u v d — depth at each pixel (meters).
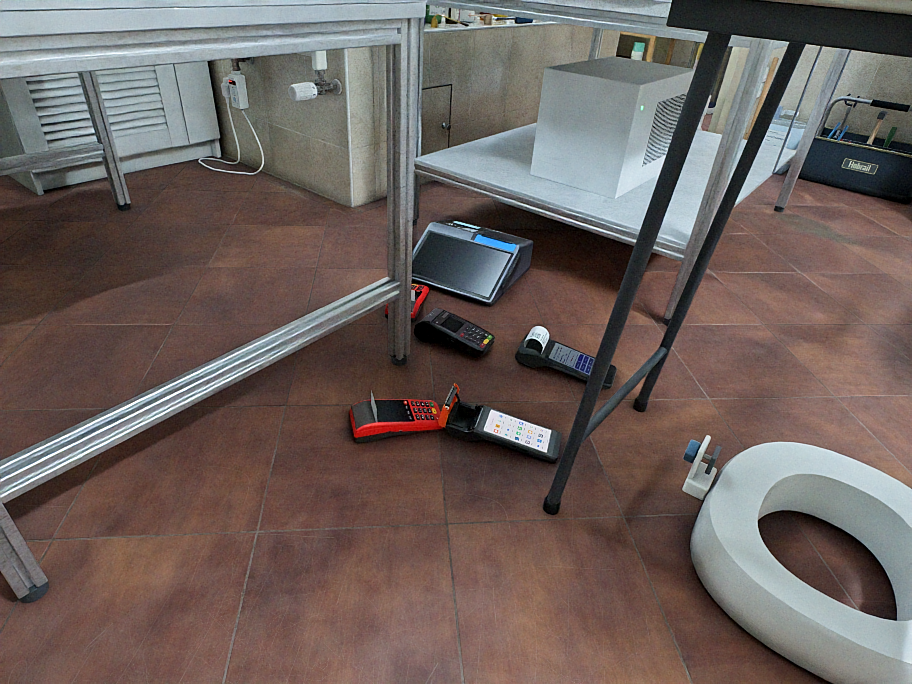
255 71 2.067
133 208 1.913
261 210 1.965
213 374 0.876
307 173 2.117
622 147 1.528
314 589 0.828
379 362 1.289
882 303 1.677
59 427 1.062
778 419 1.209
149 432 1.066
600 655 0.774
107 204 1.927
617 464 1.072
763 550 0.812
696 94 0.561
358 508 0.952
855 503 0.934
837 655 0.725
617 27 1.266
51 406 1.107
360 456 1.049
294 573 0.847
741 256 1.893
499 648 0.774
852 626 0.724
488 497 0.988
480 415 1.107
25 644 0.741
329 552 0.880
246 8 0.684
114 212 1.876
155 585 0.818
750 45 1.129
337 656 0.752
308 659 0.747
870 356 1.435
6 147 1.965
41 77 1.816
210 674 0.724
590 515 0.969
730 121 1.205
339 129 1.908
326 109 1.909
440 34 2.026
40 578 0.780
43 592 0.794
